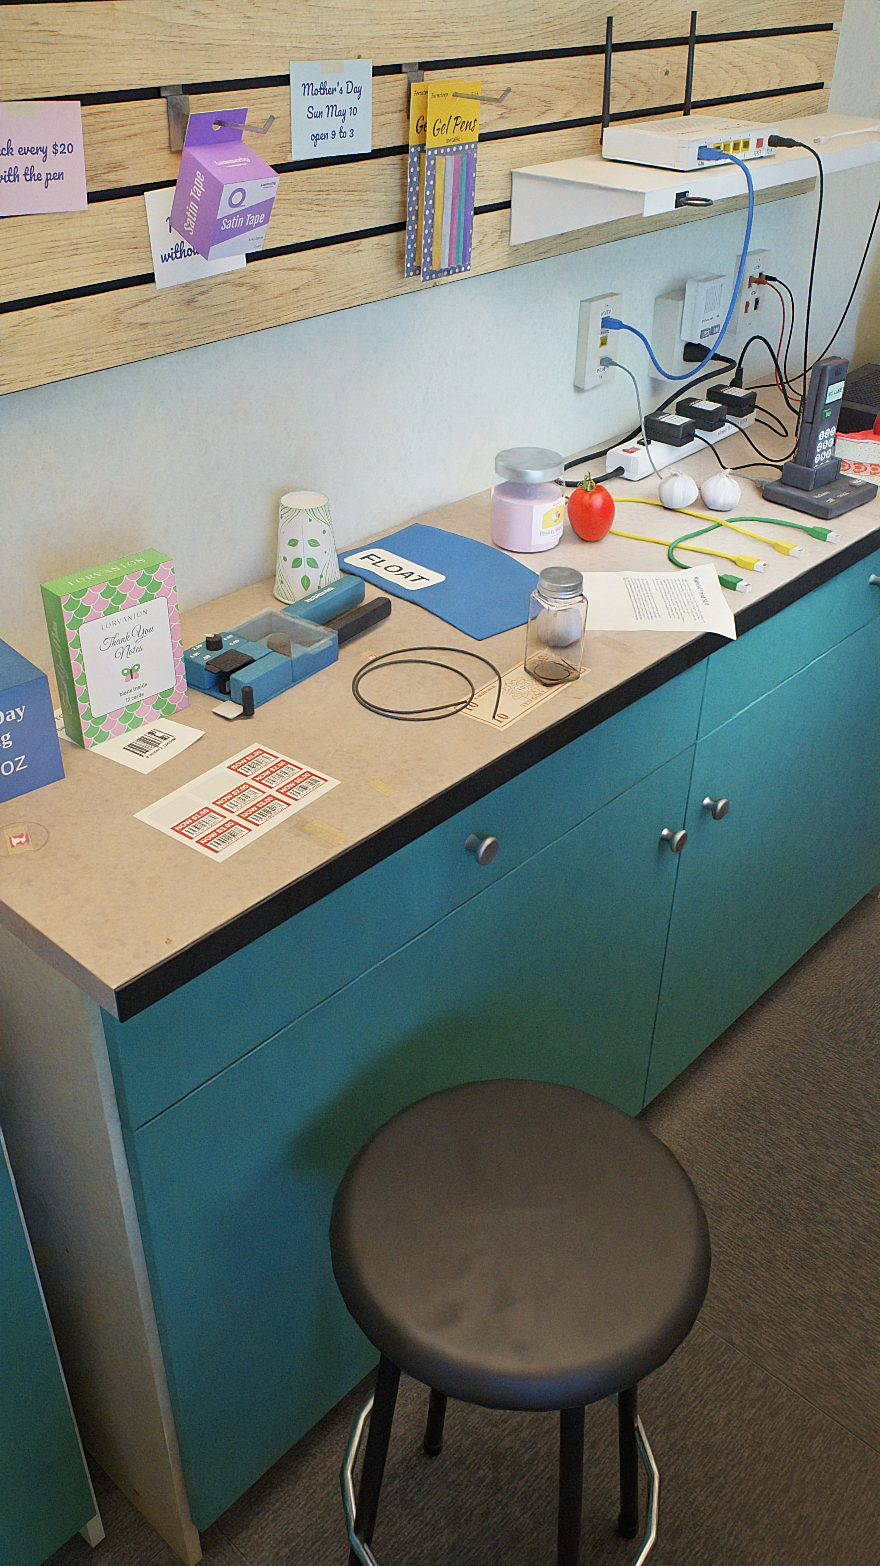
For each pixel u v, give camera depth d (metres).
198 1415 1.317
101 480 1.293
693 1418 1.633
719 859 1.770
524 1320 1.008
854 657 1.851
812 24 1.859
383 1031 1.292
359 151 1.342
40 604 1.297
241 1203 1.223
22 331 1.145
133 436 1.301
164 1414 1.306
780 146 1.585
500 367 1.678
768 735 1.728
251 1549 1.497
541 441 1.804
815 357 2.302
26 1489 1.319
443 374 1.603
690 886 1.732
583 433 1.871
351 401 1.505
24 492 1.234
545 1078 1.626
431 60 1.368
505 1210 1.090
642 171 1.515
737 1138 2.005
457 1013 1.391
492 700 1.283
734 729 1.639
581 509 1.564
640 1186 1.115
